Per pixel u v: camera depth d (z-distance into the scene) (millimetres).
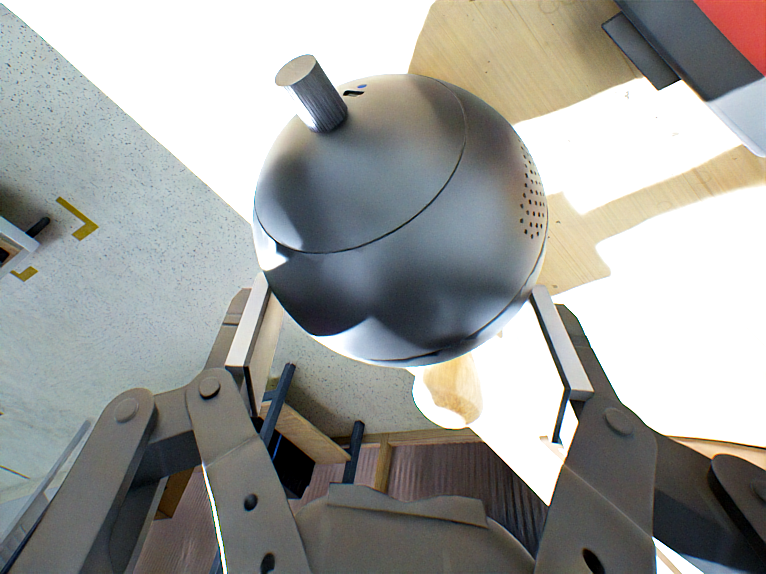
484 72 167
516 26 155
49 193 1864
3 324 2812
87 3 197
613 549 83
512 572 85
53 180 1803
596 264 207
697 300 203
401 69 175
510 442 319
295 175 118
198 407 109
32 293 2469
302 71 109
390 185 107
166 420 112
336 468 2782
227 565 81
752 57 128
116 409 108
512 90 169
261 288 144
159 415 113
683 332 216
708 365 224
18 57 1452
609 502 89
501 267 110
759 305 196
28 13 209
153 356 2551
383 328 111
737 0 122
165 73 209
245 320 133
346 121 119
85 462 101
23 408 3672
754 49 127
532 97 168
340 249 108
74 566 89
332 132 118
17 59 1458
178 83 210
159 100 220
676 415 251
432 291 106
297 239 115
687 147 164
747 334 207
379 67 177
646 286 206
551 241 206
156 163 1579
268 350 140
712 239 184
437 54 168
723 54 129
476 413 185
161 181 1630
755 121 138
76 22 205
